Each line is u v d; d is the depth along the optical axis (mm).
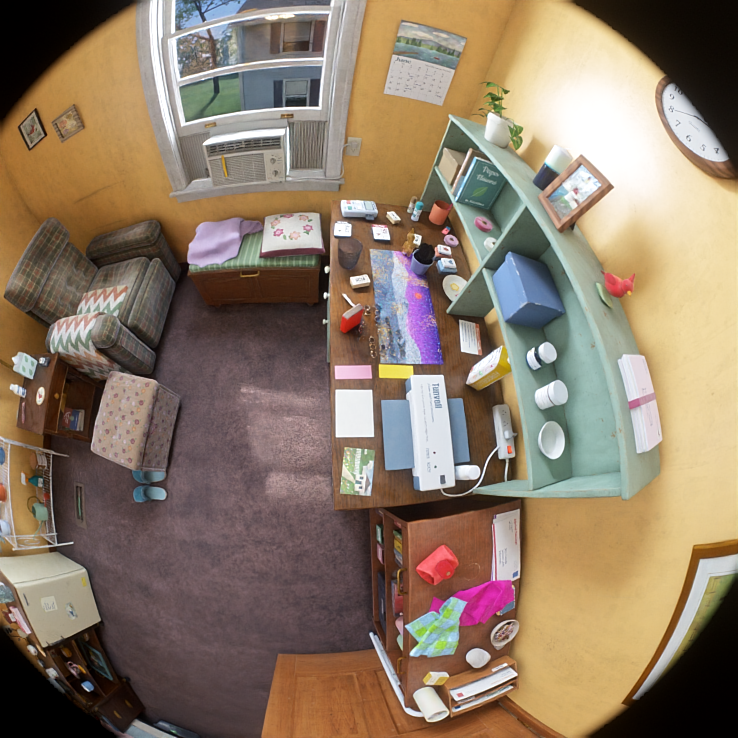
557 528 548
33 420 691
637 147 181
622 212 321
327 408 1549
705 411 171
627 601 208
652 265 283
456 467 723
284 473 1394
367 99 776
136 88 395
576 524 482
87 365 1061
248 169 1038
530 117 477
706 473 140
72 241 1098
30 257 584
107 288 1105
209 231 1259
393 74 633
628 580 242
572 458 519
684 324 225
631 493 235
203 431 1407
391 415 765
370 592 1202
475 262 1046
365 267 977
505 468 776
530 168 551
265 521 1287
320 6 276
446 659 486
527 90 412
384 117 871
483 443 797
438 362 874
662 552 185
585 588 362
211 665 828
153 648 765
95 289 1118
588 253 415
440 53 485
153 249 1259
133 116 544
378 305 916
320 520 1329
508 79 457
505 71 441
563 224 392
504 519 672
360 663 890
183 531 1184
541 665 331
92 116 382
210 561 1149
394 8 275
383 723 386
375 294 936
